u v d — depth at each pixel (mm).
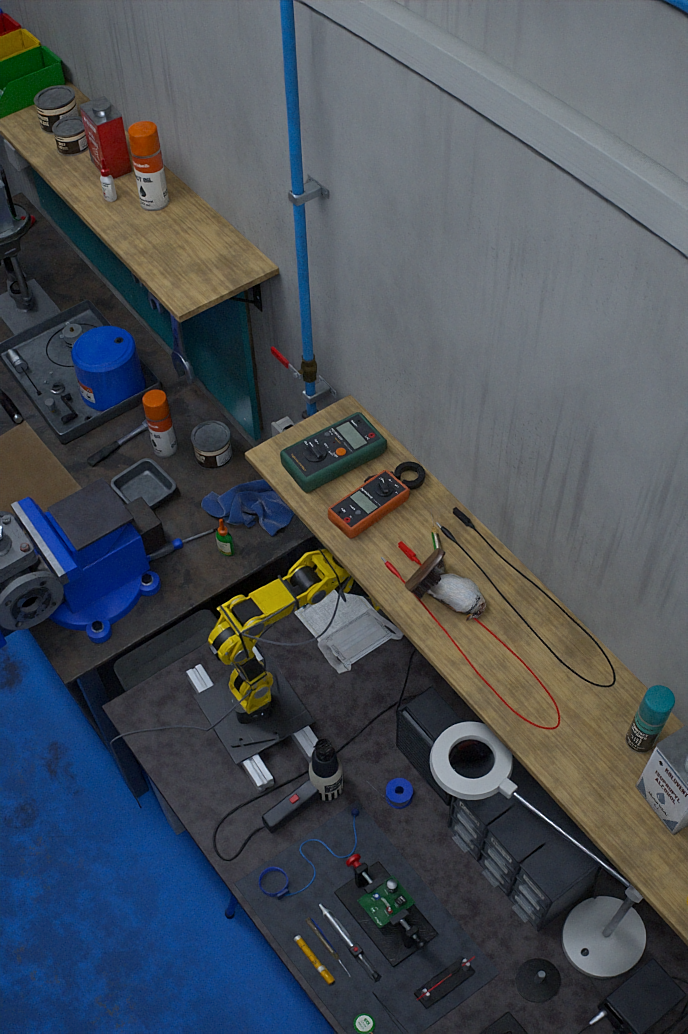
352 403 2267
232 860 2360
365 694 2602
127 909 3035
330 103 1757
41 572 2387
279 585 2262
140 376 3033
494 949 2228
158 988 2895
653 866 1671
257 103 1963
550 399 1677
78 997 2876
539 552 1951
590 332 1507
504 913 2275
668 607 1687
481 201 1559
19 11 2792
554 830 2160
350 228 1923
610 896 2288
